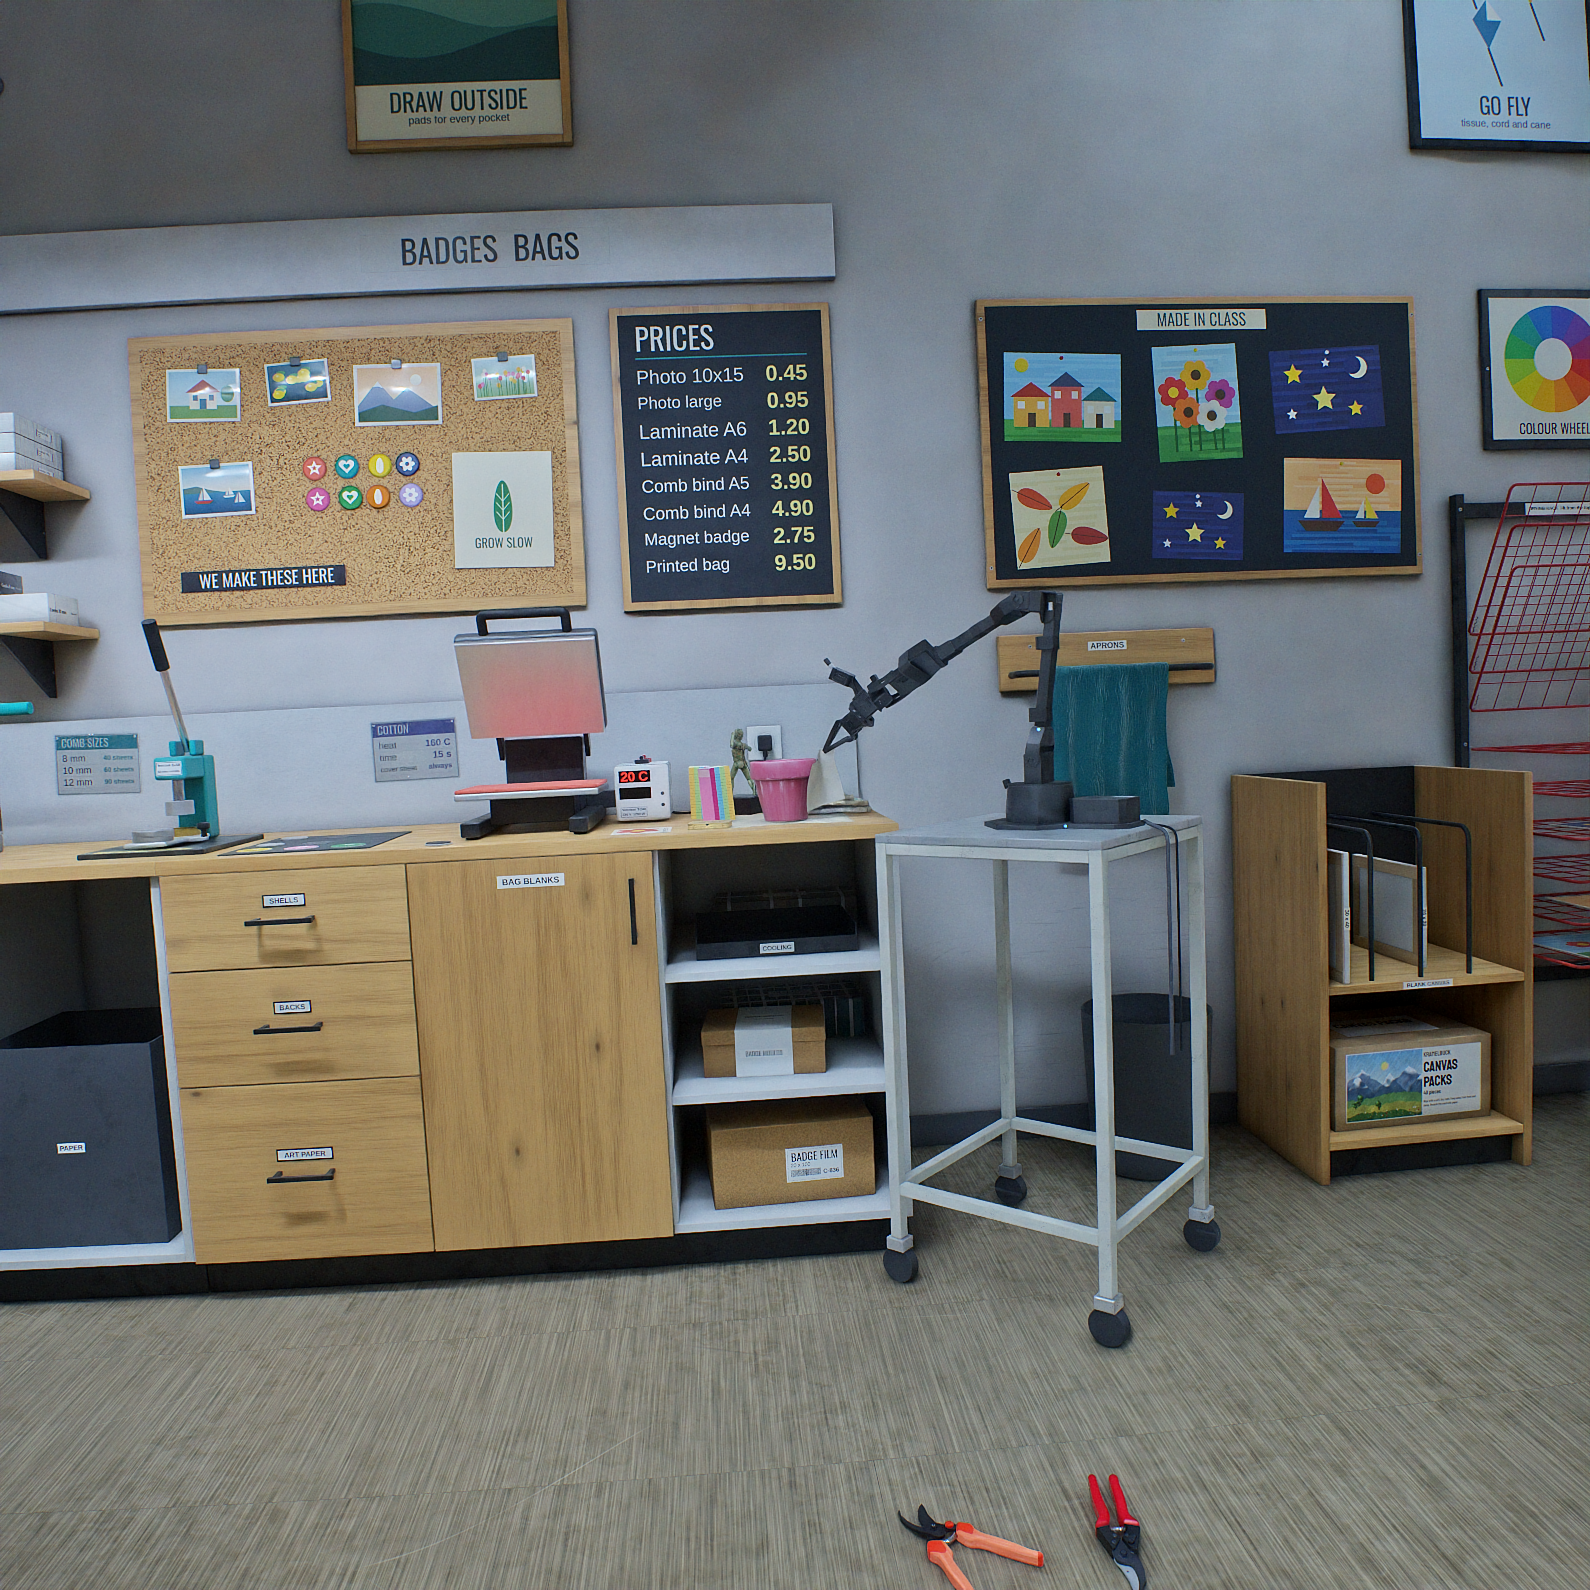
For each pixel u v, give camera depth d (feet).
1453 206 9.787
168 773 8.181
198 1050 7.416
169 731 9.323
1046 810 7.264
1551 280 9.879
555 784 8.237
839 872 9.702
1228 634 9.874
